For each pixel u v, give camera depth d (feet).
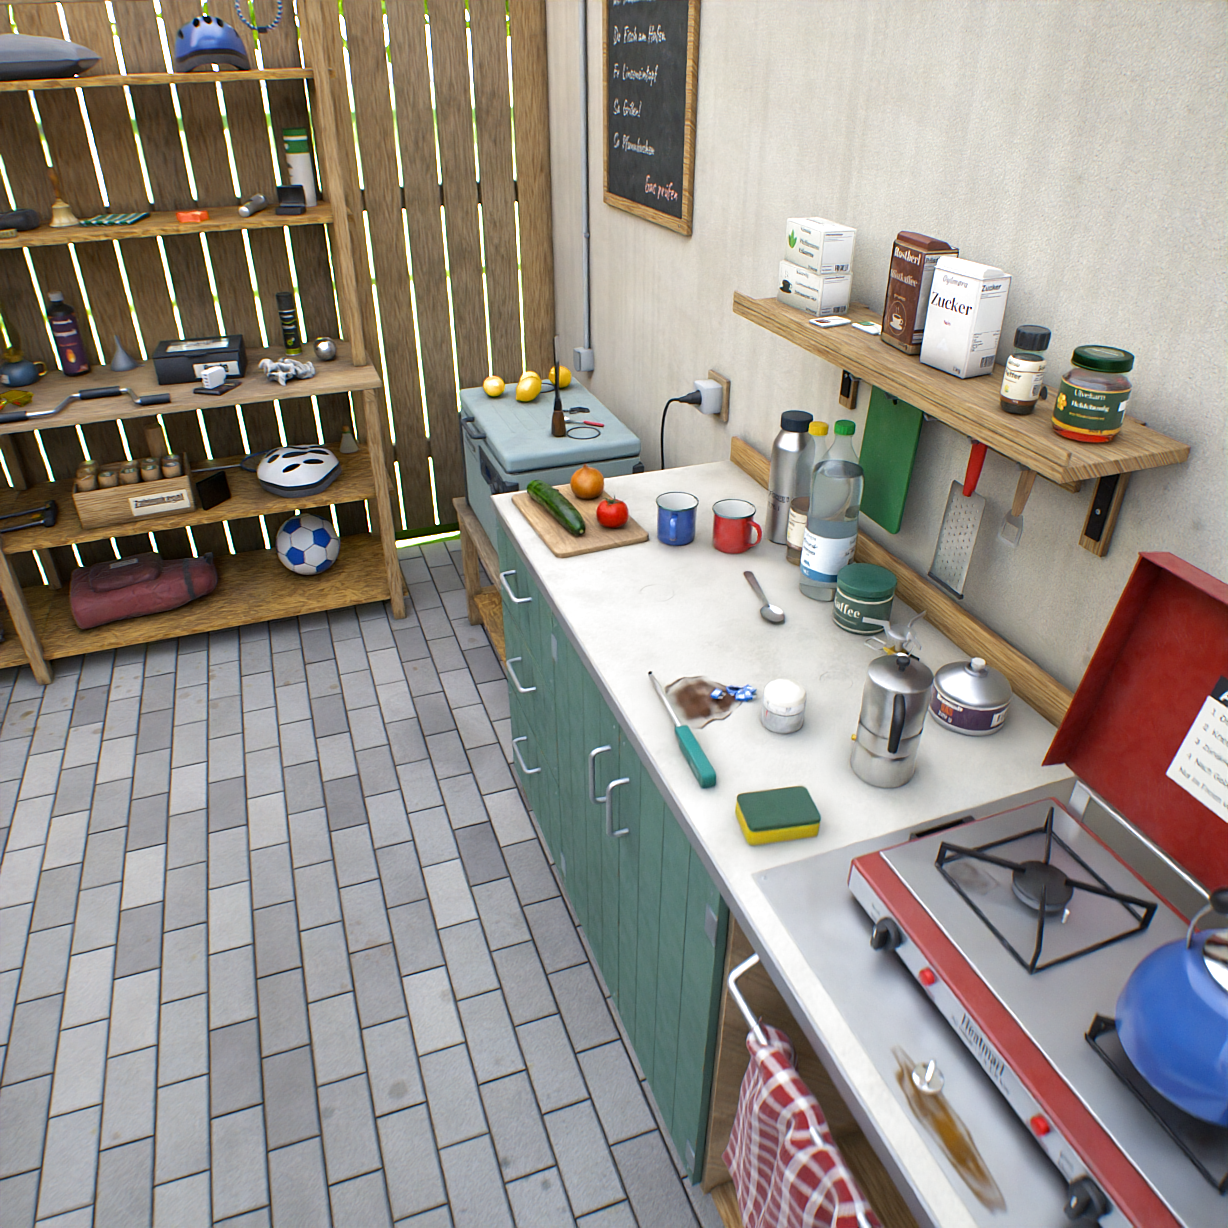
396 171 9.881
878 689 3.884
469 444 9.038
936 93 4.514
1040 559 4.463
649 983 5.109
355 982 6.515
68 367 9.326
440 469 11.761
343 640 10.275
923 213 4.780
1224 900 2.432
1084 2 3.621
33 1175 5.327
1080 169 3.810
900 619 5.293
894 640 5.109
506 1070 5.944
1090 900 3.287
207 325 9.990
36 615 10.095
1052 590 4.425
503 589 7.022
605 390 10.042
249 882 7.300
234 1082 5.859
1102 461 3.399
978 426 3.722
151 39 8.558
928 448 5.110
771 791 3.937
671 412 8.439
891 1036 3.063
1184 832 3.218
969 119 4.343
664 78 7.238
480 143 10.026
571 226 10.101
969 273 4.038
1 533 9.053
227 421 10.566
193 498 9.369
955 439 4.885
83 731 8.895
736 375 7.107
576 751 5.734
